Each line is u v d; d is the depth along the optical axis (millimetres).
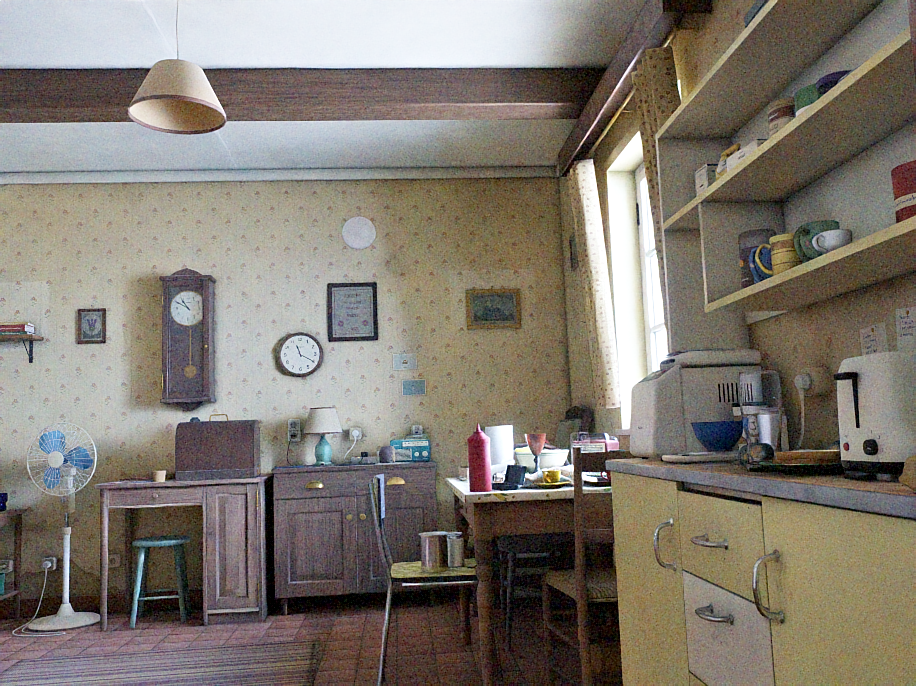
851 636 1137
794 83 2129
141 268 4914
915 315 1676
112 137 4414
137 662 3572
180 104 3036
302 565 4443
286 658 3545
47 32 3275
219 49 3475
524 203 5152
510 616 3583
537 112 3837
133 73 3609
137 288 4899
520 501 2819
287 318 4951
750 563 1460
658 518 1972
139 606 4539
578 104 3767
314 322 4961
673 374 2170
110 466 4771
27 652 3849
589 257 3933
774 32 1859
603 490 2781
